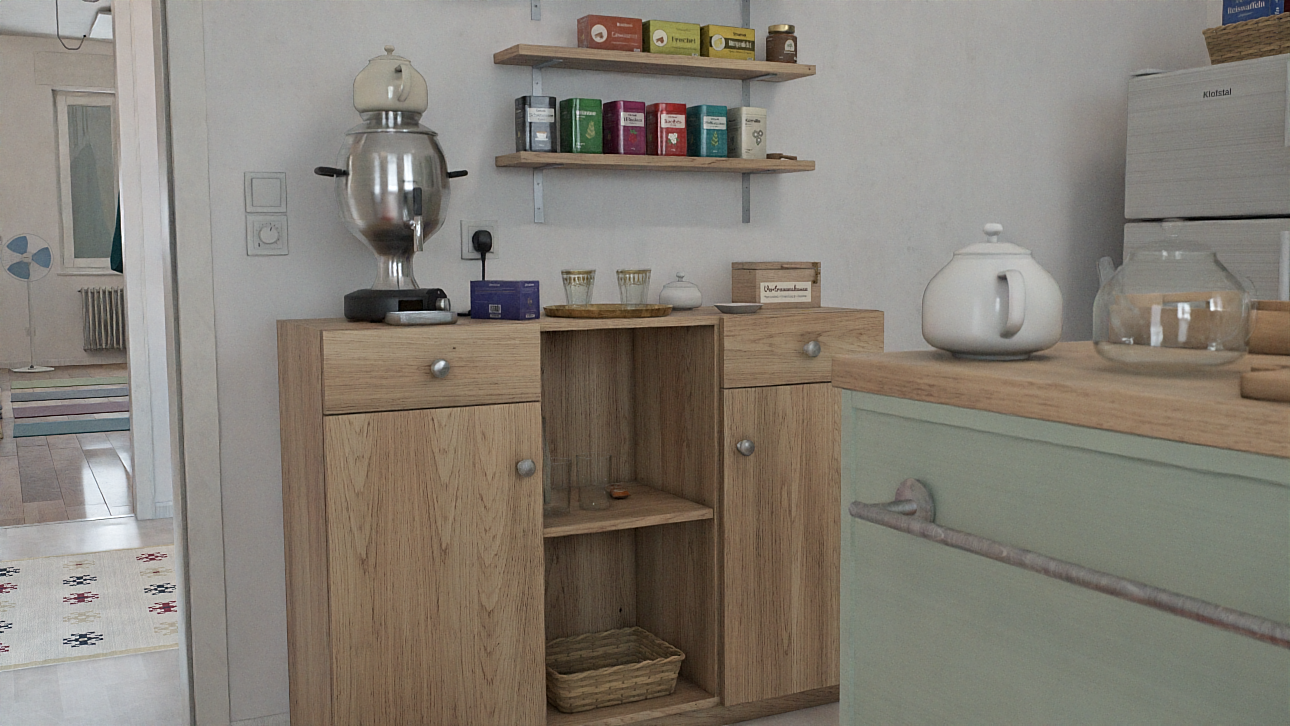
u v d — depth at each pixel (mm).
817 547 2702
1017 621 1132
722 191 3004
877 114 3195
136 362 4754
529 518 2388
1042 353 1356
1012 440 1127
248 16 2480
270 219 2520
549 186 2800
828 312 2692
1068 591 1076
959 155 3327
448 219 2699
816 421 2676
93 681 2995
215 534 2513
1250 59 2912
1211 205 3018
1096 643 1051
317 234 2574
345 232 2600
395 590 2278
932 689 1242
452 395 2299
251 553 2563
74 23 10572
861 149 3181
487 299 2486
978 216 3373
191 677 2535
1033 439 1096
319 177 2567
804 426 2662
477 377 2318
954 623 1208
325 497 2226
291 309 2562
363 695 2266
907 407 1246
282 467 2551
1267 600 905
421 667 2312
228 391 2517
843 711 1368
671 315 2585
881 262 3237
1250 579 917
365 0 2582
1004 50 3370
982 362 1255
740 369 2578
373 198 2352
